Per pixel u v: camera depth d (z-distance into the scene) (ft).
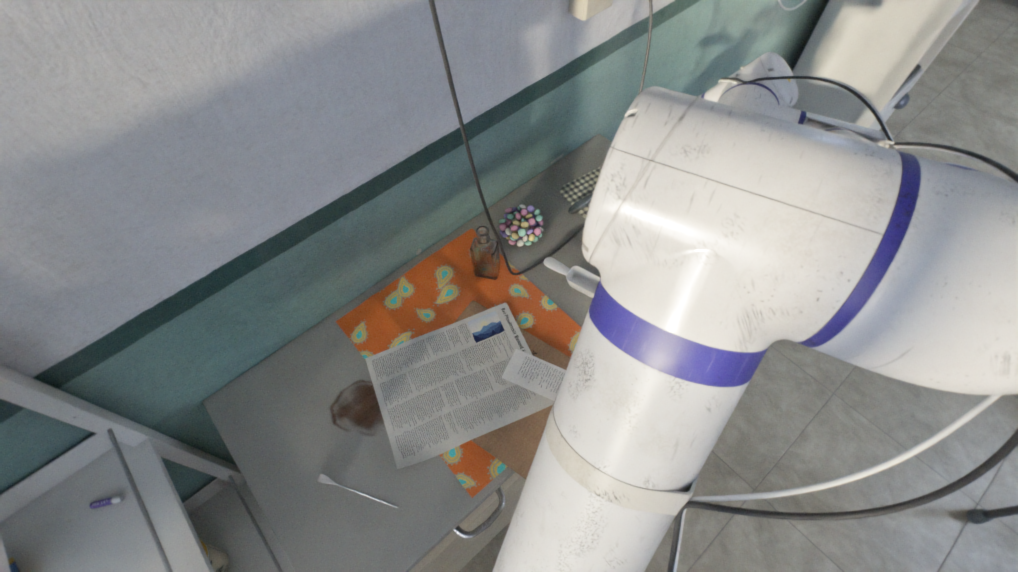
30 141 1.514
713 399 0.968
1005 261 0.713
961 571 4.439
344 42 1.989
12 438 2.125
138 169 1.774
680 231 0.860
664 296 0.912
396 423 2.659
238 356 2.743
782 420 5.213
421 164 2.746
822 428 5.157
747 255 0.830
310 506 2.452
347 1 1.892
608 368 1.018
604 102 3.639
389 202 2.769
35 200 1.622
